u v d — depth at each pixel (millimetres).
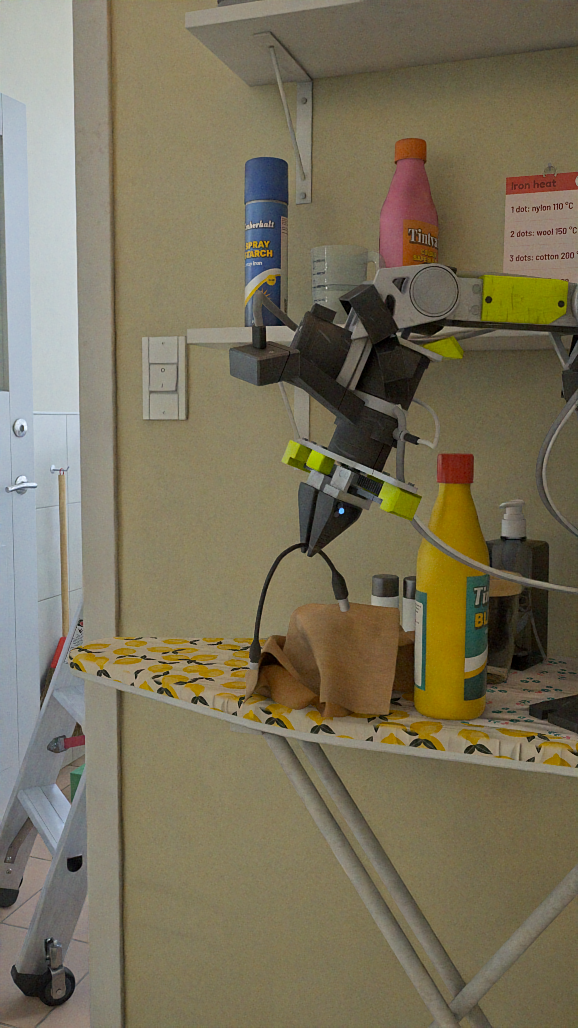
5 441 2502
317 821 1034
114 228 1331
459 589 855
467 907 1253
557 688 985
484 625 871
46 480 2939
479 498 1191
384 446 811
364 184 1201
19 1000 1870
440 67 1154
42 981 1835
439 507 877
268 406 1278
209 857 1383
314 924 1334
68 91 2964
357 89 1192
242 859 1364
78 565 3139
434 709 873
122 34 1296
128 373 1347
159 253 1311
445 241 1173
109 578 1379
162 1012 1440
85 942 2080
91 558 1386
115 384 1352
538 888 1217
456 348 803
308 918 1337
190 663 1077
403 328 838
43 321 2889
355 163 1202
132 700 1401
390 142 1184
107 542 1374
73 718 2258
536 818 1208
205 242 1285
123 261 1331
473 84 1142
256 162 1126
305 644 950
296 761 1042
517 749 825
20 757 2626
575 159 1111
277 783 1332
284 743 1043
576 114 1106
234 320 1282
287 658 921
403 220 1097
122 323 1342
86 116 1315
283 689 916
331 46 1102
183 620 1357
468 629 859
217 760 1361
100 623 1393
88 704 1415
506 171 1139
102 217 1322
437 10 1003
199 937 1403
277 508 1288
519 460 1169
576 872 976
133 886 1435
